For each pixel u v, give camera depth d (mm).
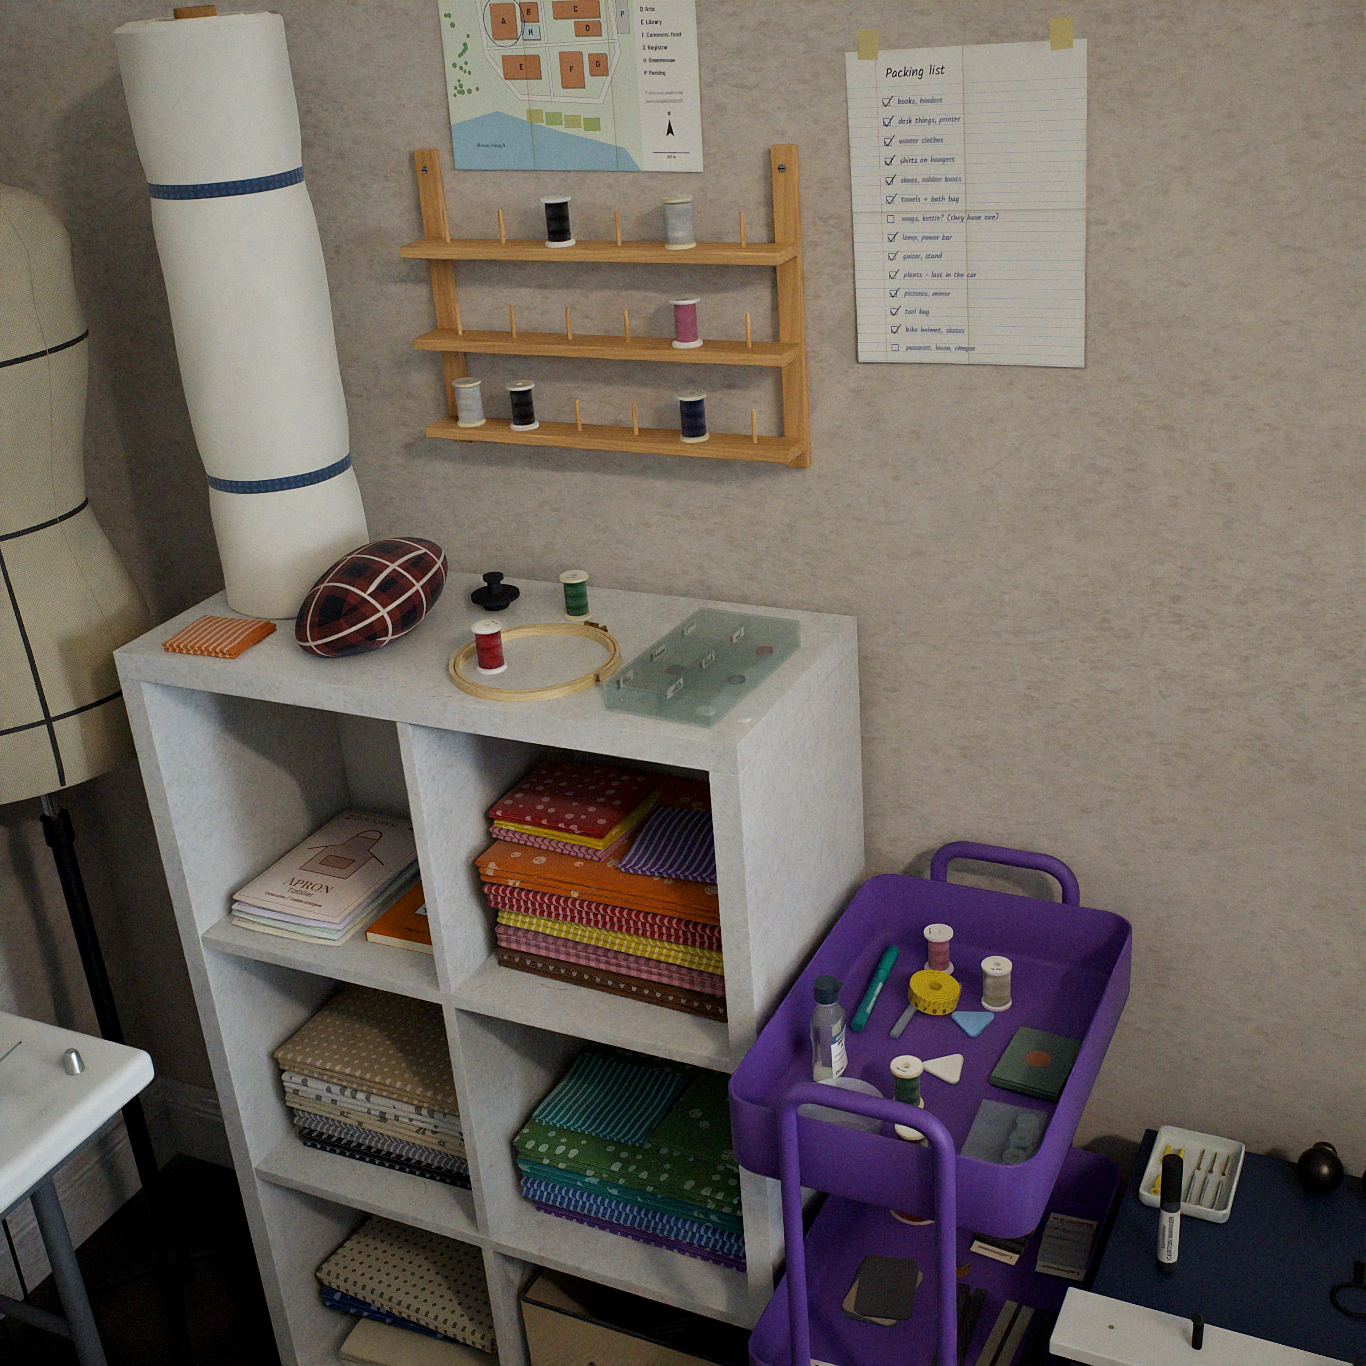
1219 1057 1769
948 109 1487
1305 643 1547
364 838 2014
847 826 1771
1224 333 1465
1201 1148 1721
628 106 1616
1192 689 1613
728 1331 2079
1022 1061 1595
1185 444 1520
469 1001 1763
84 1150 2471
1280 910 1669
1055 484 1588
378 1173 2027
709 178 1612
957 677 1718
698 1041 1668
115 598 1919
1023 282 1521
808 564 1739
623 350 1661
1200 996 1749
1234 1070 1768
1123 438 1542
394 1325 2178
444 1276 2138
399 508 1942
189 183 1633
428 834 1693
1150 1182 1681
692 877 1665
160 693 1806
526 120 1668
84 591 1882
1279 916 1672
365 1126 2010
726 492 1746
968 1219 1411
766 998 1617
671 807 1807
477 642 1644
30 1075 1632
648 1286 1830
